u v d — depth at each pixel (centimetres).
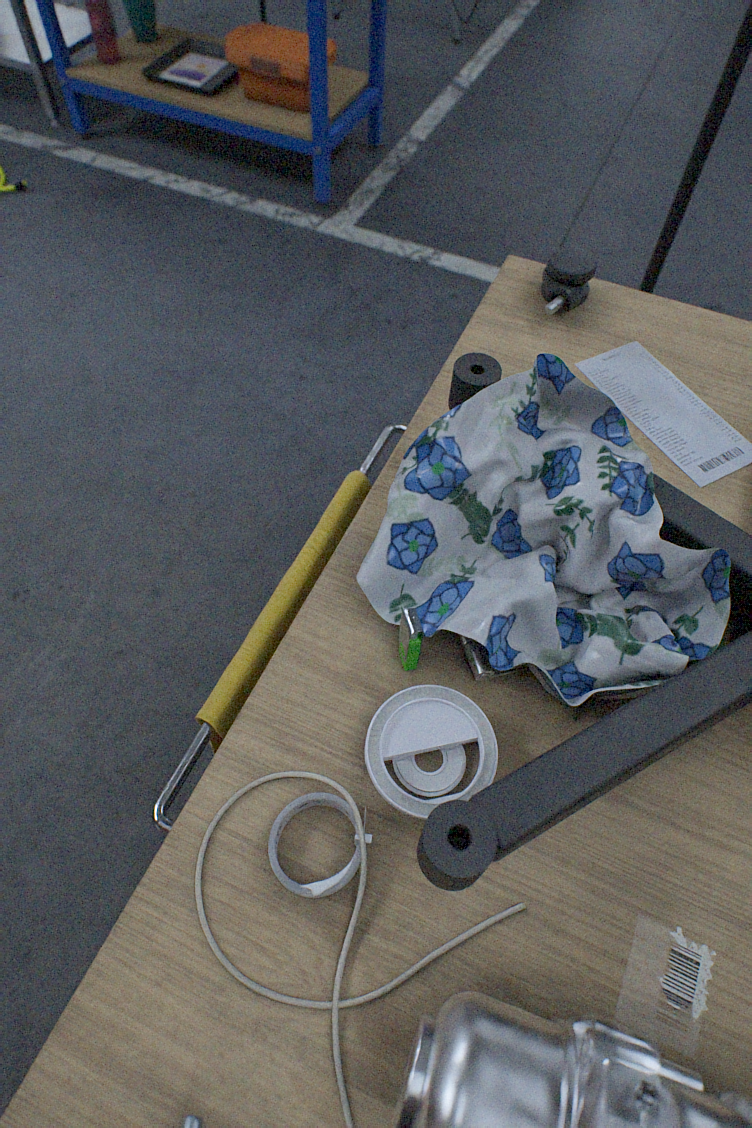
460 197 242.2
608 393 67.3
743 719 49.6
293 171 247.9
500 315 73.4
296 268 217.1
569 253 72.2
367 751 45.1
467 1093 30.2
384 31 229.3
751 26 117.2
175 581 153.8
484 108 278.0
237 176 244.9
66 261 215.2
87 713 136.7
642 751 40.1
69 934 115.9
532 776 38.8
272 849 42.5
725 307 213.3
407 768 46.4
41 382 186.2
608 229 234.4
